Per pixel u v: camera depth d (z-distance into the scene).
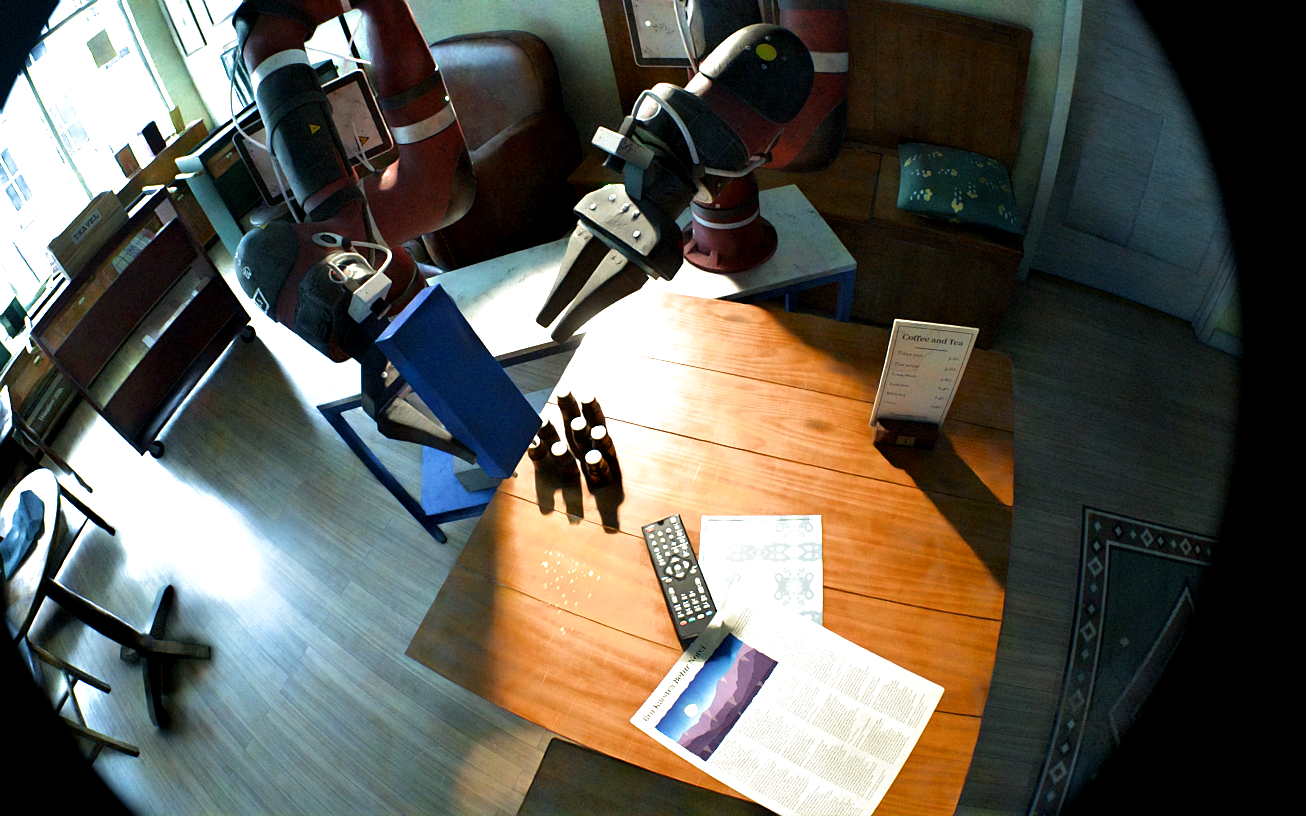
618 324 0.964
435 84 0.781
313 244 0.534
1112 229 1.453
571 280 0.500
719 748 0.511
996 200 1.277
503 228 1.900
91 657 1.412
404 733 1.213
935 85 1.433
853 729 0.487
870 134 1.697
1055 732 0.821
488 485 1.499
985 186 1.306
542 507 0.765
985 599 0.536
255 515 1.780
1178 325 1.415
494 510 0.775
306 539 1.677
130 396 1.925
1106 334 1.510
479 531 0.757
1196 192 1.094
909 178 1.422
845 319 1.177
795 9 0.676
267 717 1.260
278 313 0.511
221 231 2.392
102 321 1.740
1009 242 1.301
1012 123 1.365
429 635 0.664
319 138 0.621
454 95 2.111
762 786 0.470
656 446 0.793
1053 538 1.159
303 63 0.619
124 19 2.595
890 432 0.687
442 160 0.853
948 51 1.323
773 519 0.683
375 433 1.926
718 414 0.806
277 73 0.592
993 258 1.348
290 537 1.692
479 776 1.117
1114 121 1.191
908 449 0.698
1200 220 1.140
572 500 0.763
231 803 1.053
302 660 1.385
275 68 0.593
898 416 0.693
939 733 0.451
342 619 1.466
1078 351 1.505
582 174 1.896
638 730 0.544
